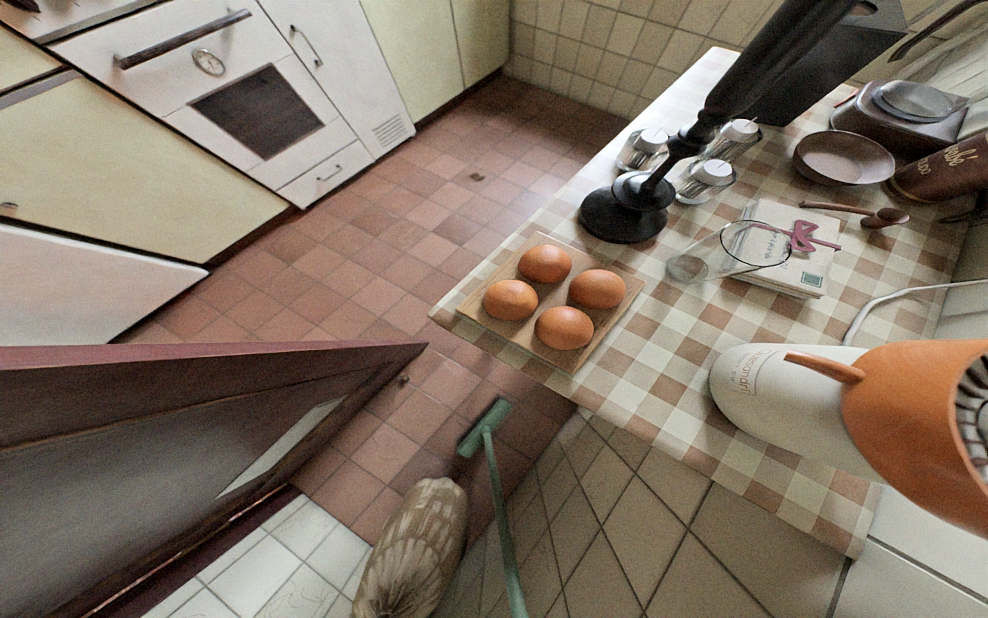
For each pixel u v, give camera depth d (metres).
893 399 0.139
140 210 0.781
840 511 0.238
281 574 0.624
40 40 0.505
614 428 0.661
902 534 0.220
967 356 0.131
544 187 1.295
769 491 0.243
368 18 0.871
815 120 0.422
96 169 0.668
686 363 0.283
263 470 0.617
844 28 0.294
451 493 0.759
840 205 0.341
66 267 0.732
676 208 0.356
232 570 0.587
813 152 0.391
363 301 1.073
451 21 1.086
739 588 0.274
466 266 1.135
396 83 1.094
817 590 0.233
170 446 0.322
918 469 0.128
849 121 0.391
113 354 0.202
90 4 0.517
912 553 0.210
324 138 1.020
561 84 1.476
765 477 0.247
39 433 0.192
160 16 0.581
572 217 0.349
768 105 0.389
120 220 0.764
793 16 0.127
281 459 0.676
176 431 0.311
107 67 0.575
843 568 0.232
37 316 0.756
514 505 0.775
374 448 0.887
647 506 0.427
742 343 0.292
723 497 0.348
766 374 0.217
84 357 0.187
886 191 0.368
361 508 0.828
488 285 0.298
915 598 0.195
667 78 1.204
